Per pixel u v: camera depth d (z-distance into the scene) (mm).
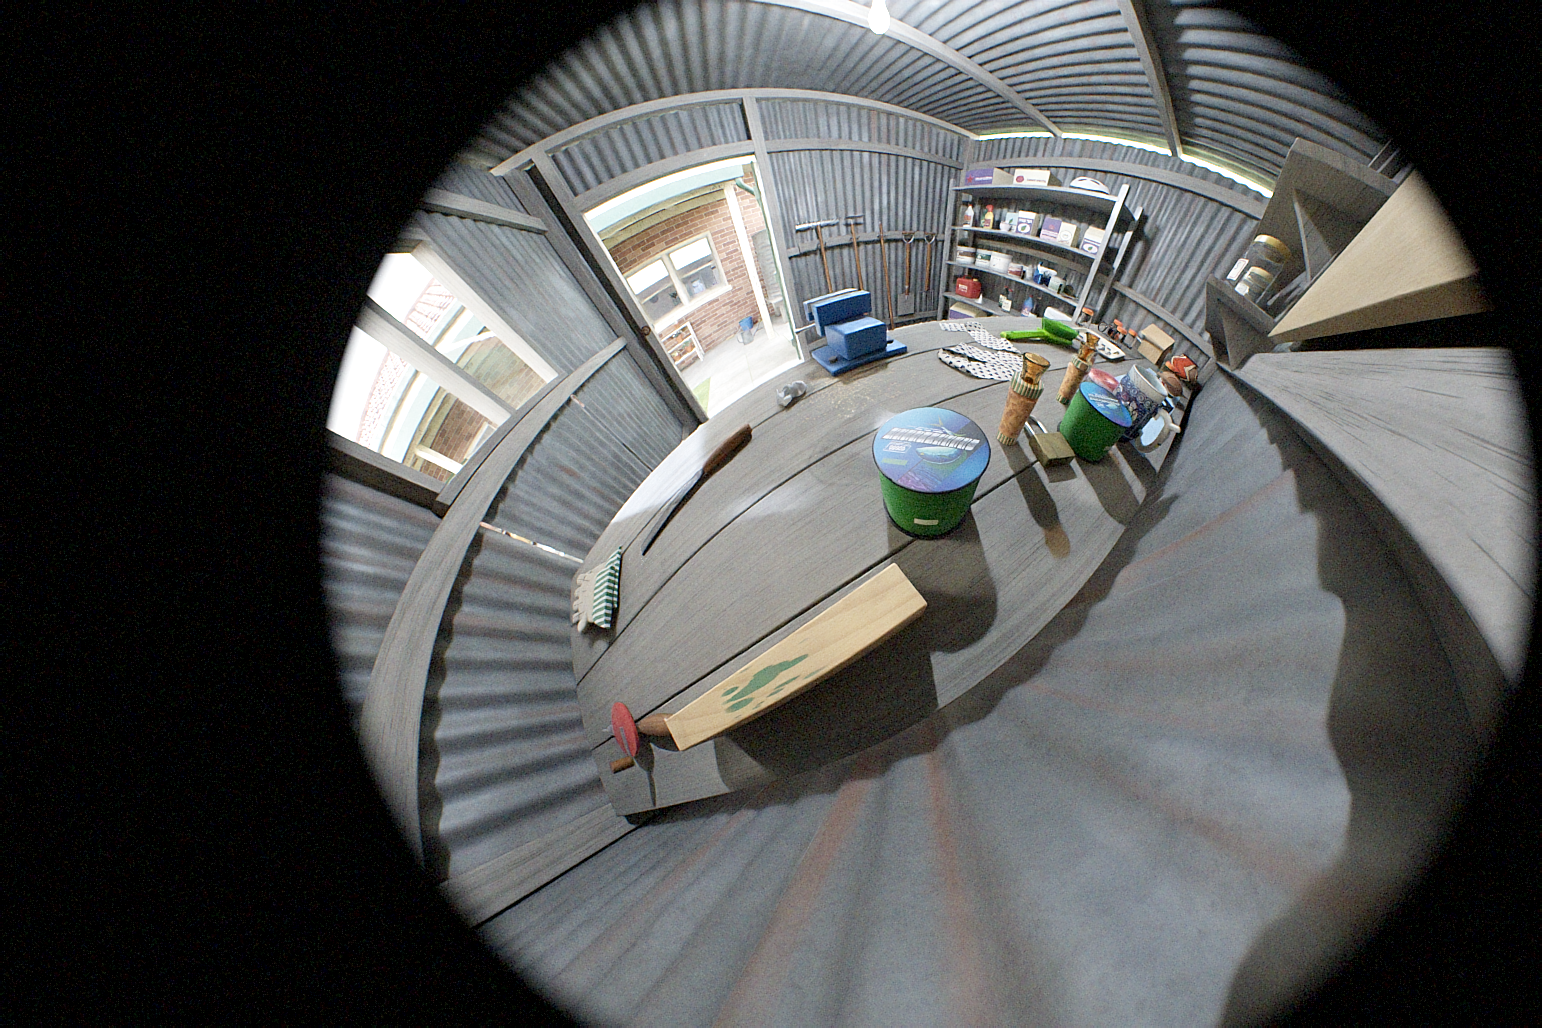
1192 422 465
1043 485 289
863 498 269
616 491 457
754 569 232
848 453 291
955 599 235
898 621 154
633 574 201
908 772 167
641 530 232
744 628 206
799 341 1551
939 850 56
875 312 1764
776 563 236
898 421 198
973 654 216
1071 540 263
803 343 1596
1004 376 373
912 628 223
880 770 207
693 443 303
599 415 328
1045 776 88
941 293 1639
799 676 134
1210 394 410
